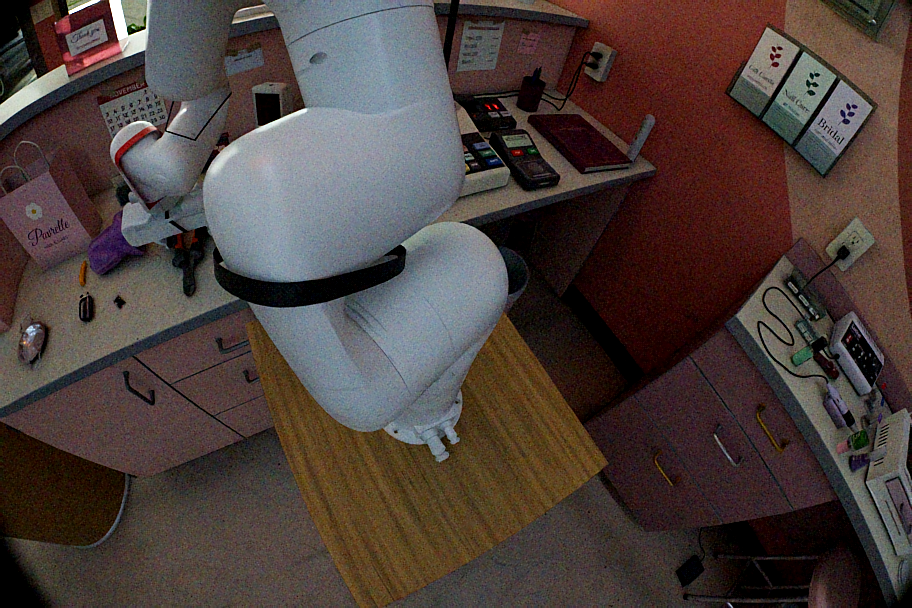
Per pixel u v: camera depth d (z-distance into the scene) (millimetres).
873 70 361
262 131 136
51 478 466
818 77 476
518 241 1728
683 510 797
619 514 1092
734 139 749
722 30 633
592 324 1518
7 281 352
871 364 472
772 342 528
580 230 1353
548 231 1516
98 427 501
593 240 1314
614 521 1075
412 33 145
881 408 490
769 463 541
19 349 324
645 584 938
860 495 359
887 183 432
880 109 386
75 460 580
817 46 451
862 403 487
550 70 1107
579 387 1370
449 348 233
